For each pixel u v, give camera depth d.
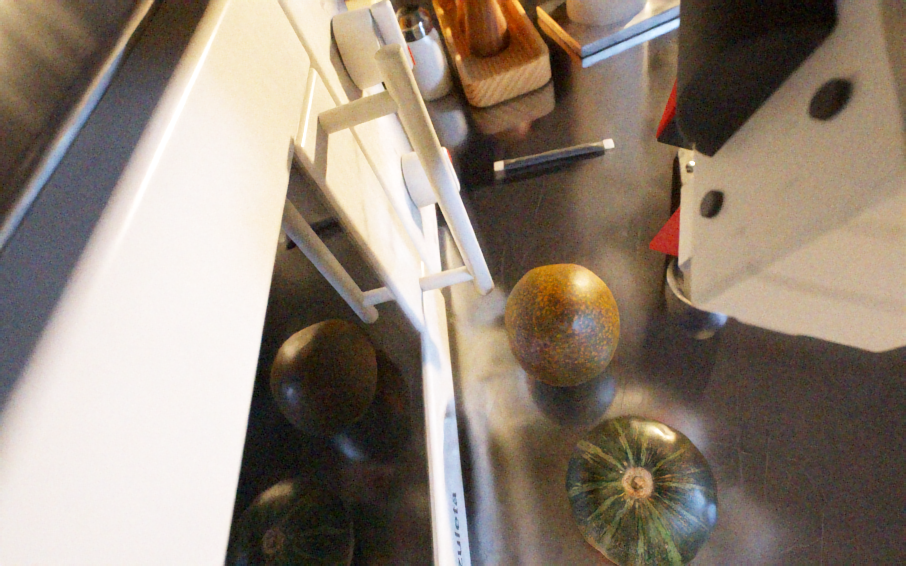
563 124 0.460
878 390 0.263
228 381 0.104
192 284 0.100
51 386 0.068
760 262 0.079
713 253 0.094
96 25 0.071
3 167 0.052
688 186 0.126
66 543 0.065
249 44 0.151
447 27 0.568
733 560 0.240
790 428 0.264
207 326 0.102
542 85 0.500
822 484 0.247
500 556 0.271
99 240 0.083
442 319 0.336
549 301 0.265
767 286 0.084
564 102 0.479
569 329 0.257
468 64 0.559
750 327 0.302
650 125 0.426
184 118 0.110
